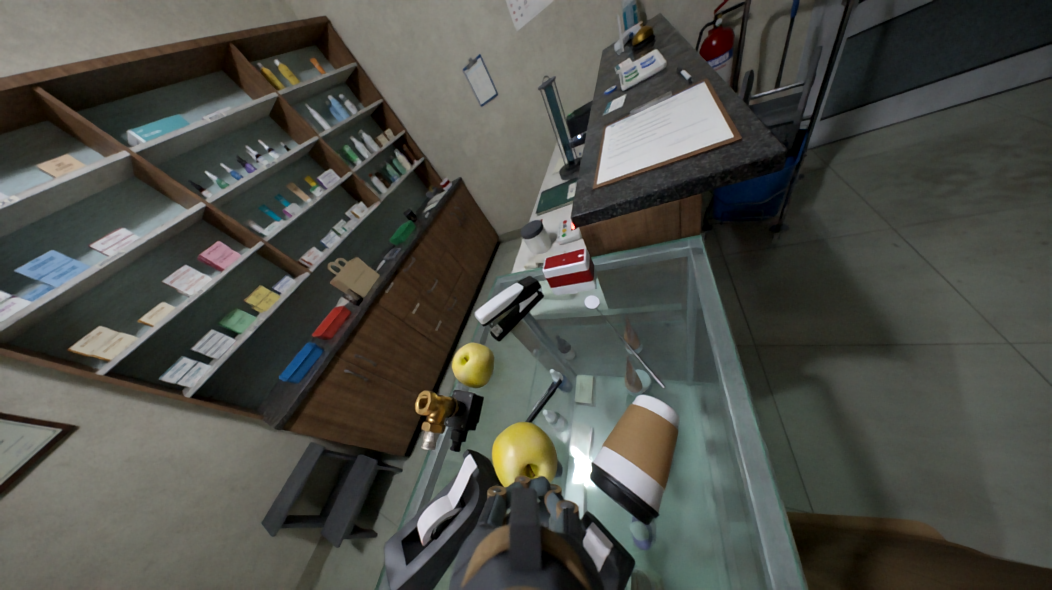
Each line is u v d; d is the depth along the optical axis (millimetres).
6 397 779
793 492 766
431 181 2378
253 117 1333
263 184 1393
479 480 278
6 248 795
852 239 1106
